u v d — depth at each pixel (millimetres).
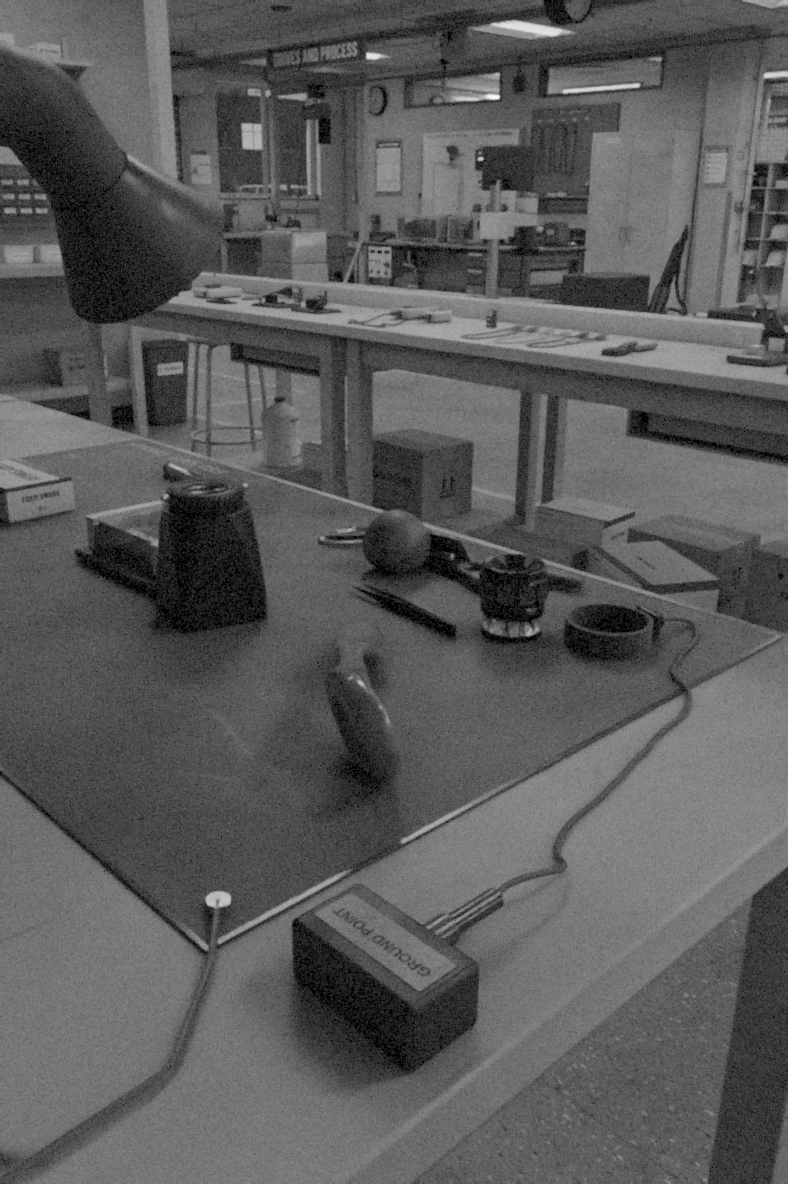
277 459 4125
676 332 2405
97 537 896
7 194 4995
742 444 2034
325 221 13047
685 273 9919
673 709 651
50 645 731
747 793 559
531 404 3414
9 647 727
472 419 6124
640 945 447
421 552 864
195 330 3229
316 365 2920
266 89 12087
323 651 725
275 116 10392
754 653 733
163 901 465
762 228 10722
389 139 12359
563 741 607
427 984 377
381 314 2752
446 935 420
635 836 520
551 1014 407
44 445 1333
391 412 6306
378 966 386
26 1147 346
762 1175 795
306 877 483
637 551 2607
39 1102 363
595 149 9874
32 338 5430
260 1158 343
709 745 608
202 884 477
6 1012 404
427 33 8133
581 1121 1444
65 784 557
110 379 5524
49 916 458
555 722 629
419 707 646
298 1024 399
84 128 661
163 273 712
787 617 2537
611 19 8654
